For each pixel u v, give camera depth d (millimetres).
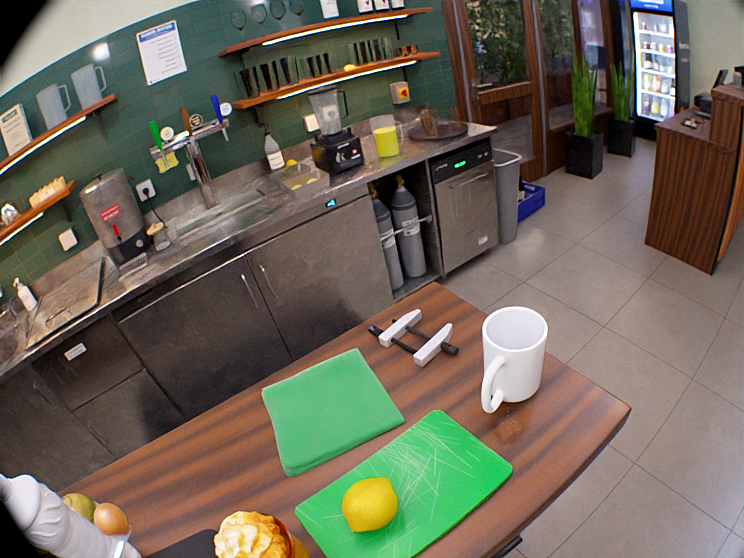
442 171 2099
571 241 2691
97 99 1381
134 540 409
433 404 574
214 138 1865
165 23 1410
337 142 1826
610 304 2122
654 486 1224
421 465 484
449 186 2154
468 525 413
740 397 1384
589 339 1951
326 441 543
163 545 408
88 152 1467
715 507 1031
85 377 1354
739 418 1301
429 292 787
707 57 3482
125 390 1505
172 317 1527
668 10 2922
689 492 1138
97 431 1463
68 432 1355
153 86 1539
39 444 1253
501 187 2502
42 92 1160
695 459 1244
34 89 1121
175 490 489
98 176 1397
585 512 1236
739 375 1481
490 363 483
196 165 1693
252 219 1640
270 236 1679
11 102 1057
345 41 2022
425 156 1949
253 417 599
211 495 483
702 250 2104
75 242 1554
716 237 1968
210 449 553
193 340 1629
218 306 1645
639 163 3663
